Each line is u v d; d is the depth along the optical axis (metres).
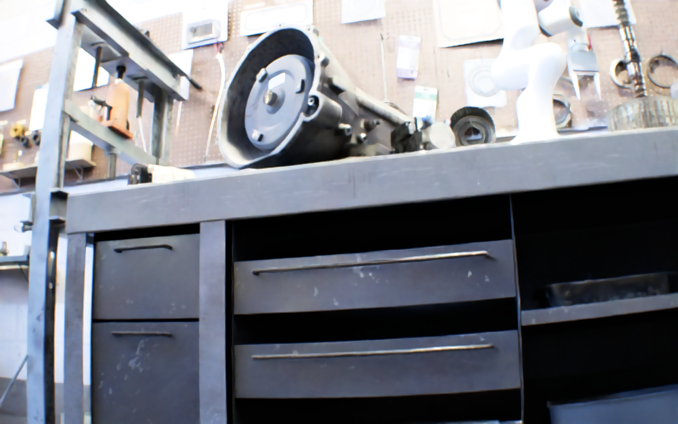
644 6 2.673
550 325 2.018
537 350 2.483
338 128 1.930
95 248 1.923
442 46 2.887
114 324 1.839
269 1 3.190
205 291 1.751
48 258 2.006
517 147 1.612
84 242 1.903
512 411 2.166
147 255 1.865
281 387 1.658
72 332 1.837
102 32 2.357
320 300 1.691
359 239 2.486
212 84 3.178
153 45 2.736
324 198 1.719
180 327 1.779
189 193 1.834
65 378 1.806
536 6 2.121
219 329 1.712
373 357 1.615
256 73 2.175
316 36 1.898
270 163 1.923
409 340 1.602
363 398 2.325
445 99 2.828
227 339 1.905
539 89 1.904
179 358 1.756
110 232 2.024
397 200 1.664
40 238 2.023
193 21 3.284
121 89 2.542
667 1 2.645
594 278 1.977
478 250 1.612
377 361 1.610
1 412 3.101
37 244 2.020
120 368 1.798
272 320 1.948
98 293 1.880
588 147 1.560
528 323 1.520
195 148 3.110
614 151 1.538
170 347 1.772
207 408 1.664
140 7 3.497
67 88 2.181
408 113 2.858
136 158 2.631
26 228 2.080
